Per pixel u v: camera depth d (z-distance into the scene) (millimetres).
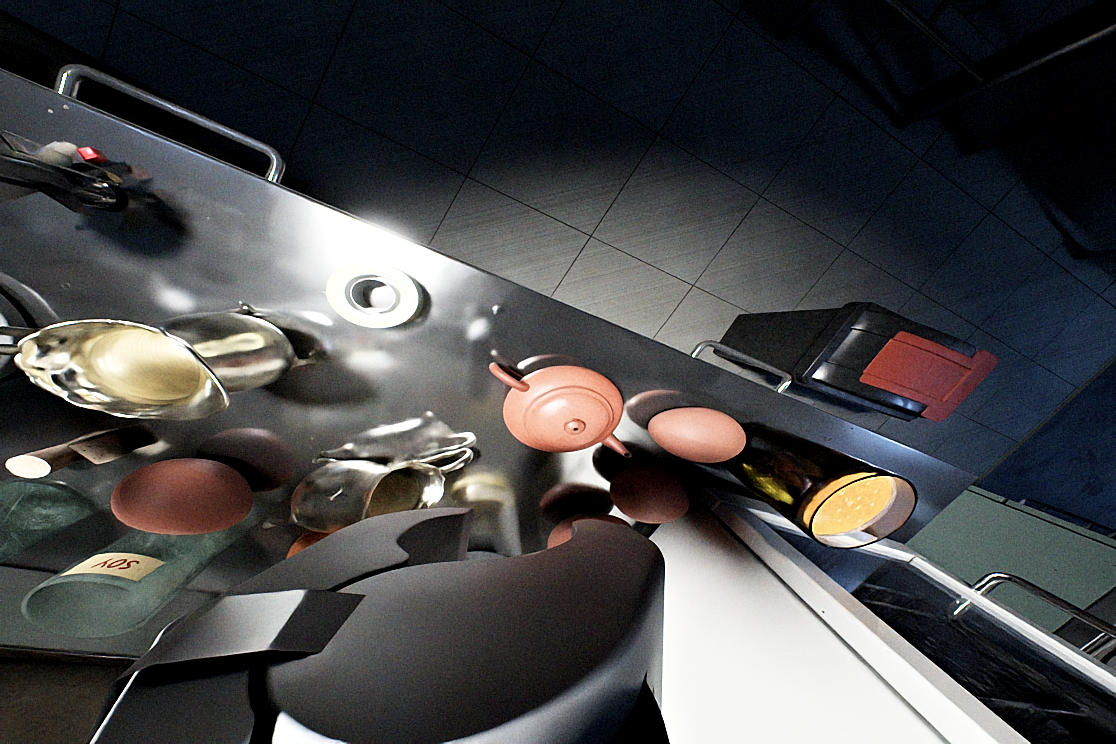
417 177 914
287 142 849
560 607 56
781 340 932
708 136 982
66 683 228
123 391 162
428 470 246
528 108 897
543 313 257
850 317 756
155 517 208
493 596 58
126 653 242
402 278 218
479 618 51
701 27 891
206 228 209
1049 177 1180
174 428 247
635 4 855
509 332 258
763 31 914
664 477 280
